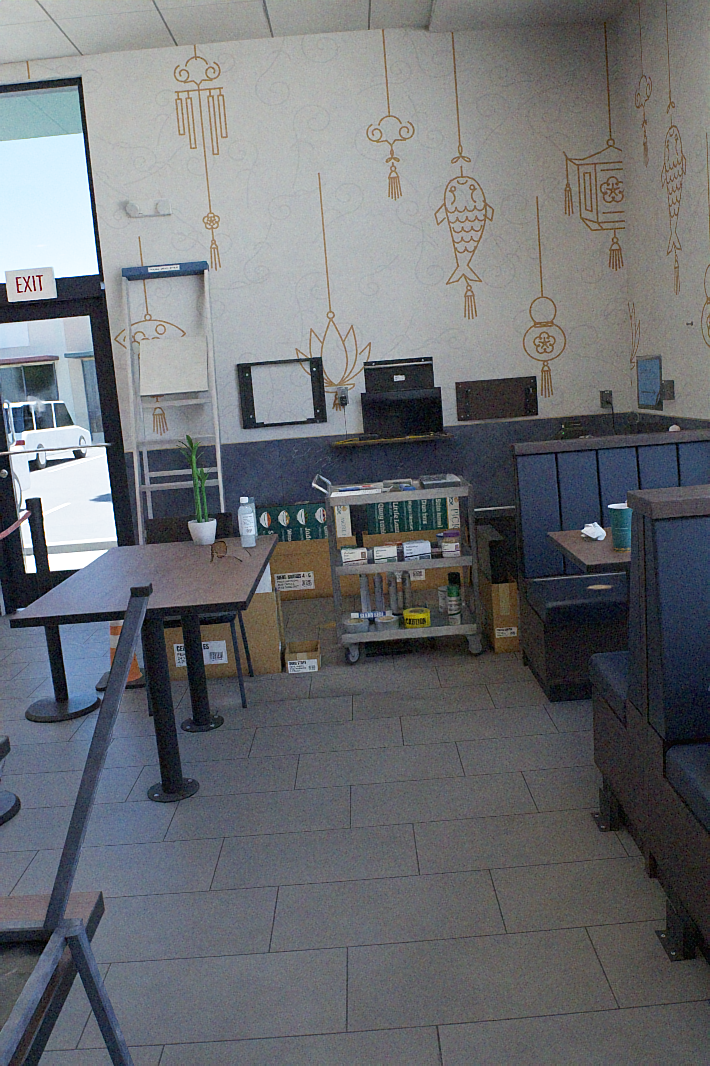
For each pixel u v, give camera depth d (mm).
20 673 4728
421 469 5926
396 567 4314
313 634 5040
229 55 5484
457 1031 1889
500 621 4409
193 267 5598
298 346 5793
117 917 2415
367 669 4357
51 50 5343
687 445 3989
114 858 2734
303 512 5784
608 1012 1905
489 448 5908
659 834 2279
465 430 5886
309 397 5849
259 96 5528
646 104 5083
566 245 5705
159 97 5521
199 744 3587
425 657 4469
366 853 2655
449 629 4369
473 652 4424
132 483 5918
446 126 5573
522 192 5646
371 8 5145
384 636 4371
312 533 5811
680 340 4903
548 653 3664
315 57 5493
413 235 5684
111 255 5680
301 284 5727
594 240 5702
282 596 5875
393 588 4694
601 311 5778
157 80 5503
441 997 2001
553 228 5686
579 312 5778
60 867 1015
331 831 2804
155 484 5609
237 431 5881
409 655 4522
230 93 5523
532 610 3868
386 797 3005
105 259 5684
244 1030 1942
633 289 5637
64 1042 1939
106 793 3198
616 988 1978
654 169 5059
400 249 5697
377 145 5587
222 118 5547
